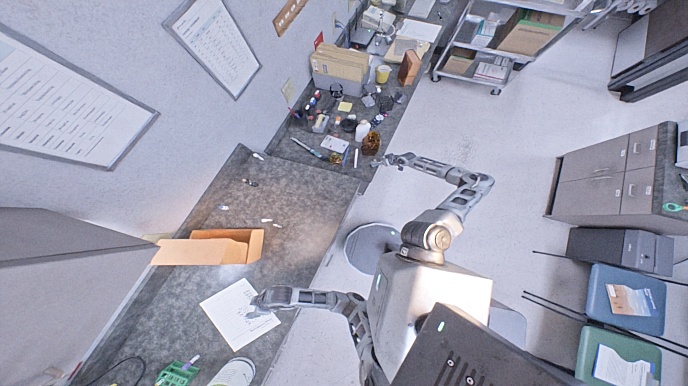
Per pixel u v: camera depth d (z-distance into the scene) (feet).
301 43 3.256
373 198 6.044
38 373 0.964
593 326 3.931
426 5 4.777
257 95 2.851
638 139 4.437
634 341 3.774
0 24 0.965
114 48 1.367
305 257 2.804
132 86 1.543
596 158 5.109
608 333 3.812
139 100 1.622
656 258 4.239
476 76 6.497
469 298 1.281
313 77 3.951
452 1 4.911
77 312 1.004
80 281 0.954
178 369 2.380
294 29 2.952
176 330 2.569
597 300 3.949
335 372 4.884
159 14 1.502
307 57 3.599
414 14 4.726
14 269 0.735
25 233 0.981
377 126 3.984
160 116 1.817
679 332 3.864
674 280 4.192
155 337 2.549
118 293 1.167
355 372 4.883
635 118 6.771
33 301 0.826
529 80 7.196
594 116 6.794
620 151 4.665
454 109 6.876
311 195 3.042
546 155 6.412
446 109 6.876
